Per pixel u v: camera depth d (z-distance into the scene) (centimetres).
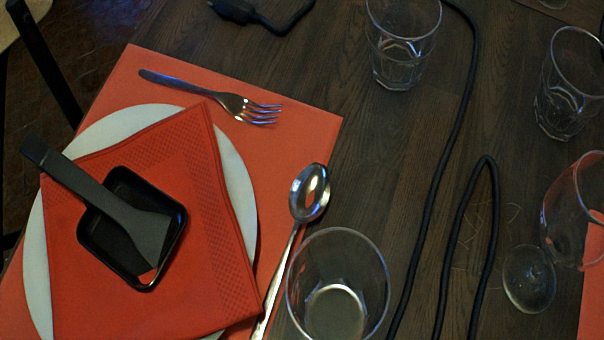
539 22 58.3
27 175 144.2
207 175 48.1
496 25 58.2
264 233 47.6
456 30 58.0
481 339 41.6
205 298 42.6
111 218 46.2
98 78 160.0
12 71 165.4
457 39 57.4
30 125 153.2
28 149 48.8
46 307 42.7
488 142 50.7
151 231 46.3
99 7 176.2
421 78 54.9
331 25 59.2
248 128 53.1
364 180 49.5
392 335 41.7
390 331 41.9
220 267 43.8
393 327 42.0
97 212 47.8
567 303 42.2
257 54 57.7
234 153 49.0
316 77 55.7
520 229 46.0
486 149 50.3
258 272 45.8
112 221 47.6
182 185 48.9
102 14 174.3
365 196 48.7
